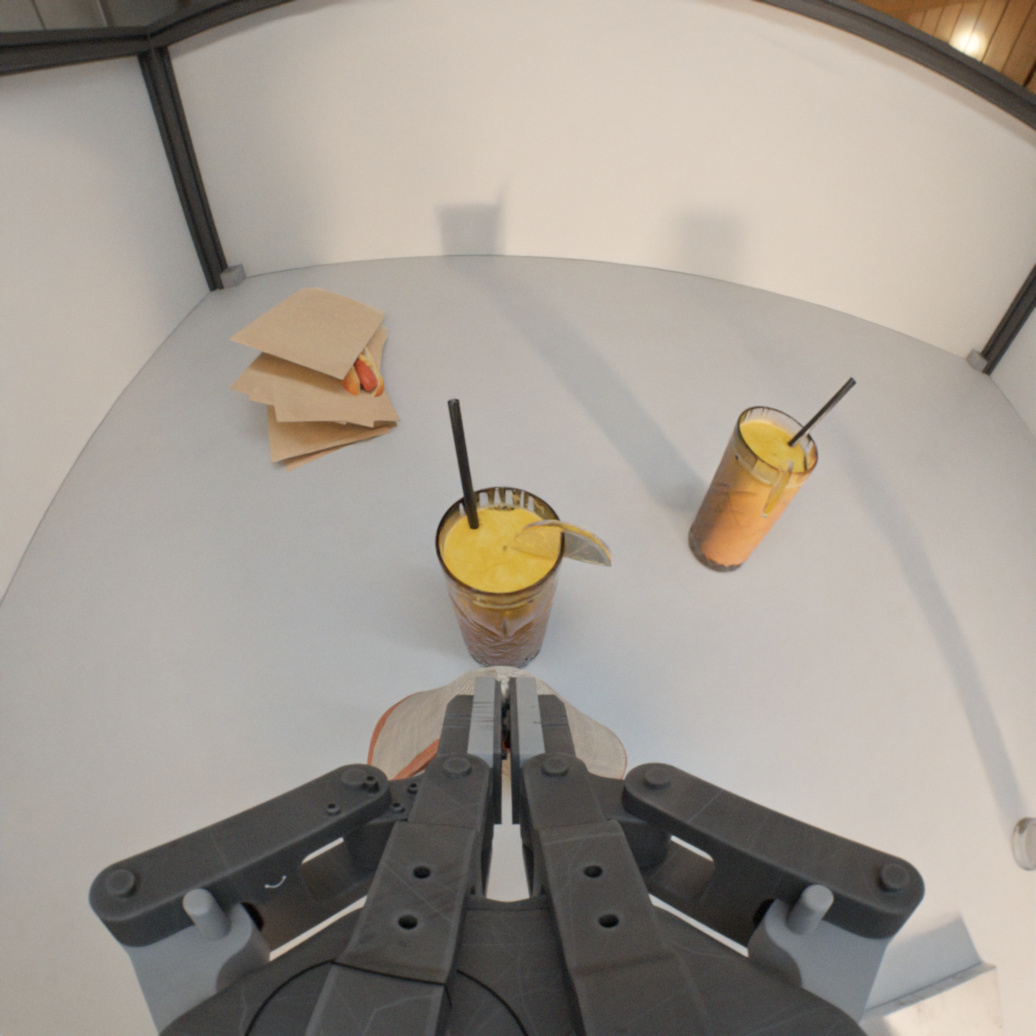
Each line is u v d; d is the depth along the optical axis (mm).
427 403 513
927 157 407
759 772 290
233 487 446
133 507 431
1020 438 551
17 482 369
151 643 339
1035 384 540
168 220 560
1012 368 602
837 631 354
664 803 67
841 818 256
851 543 409
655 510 431
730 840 56
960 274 554
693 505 435
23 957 137
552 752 85
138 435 503
